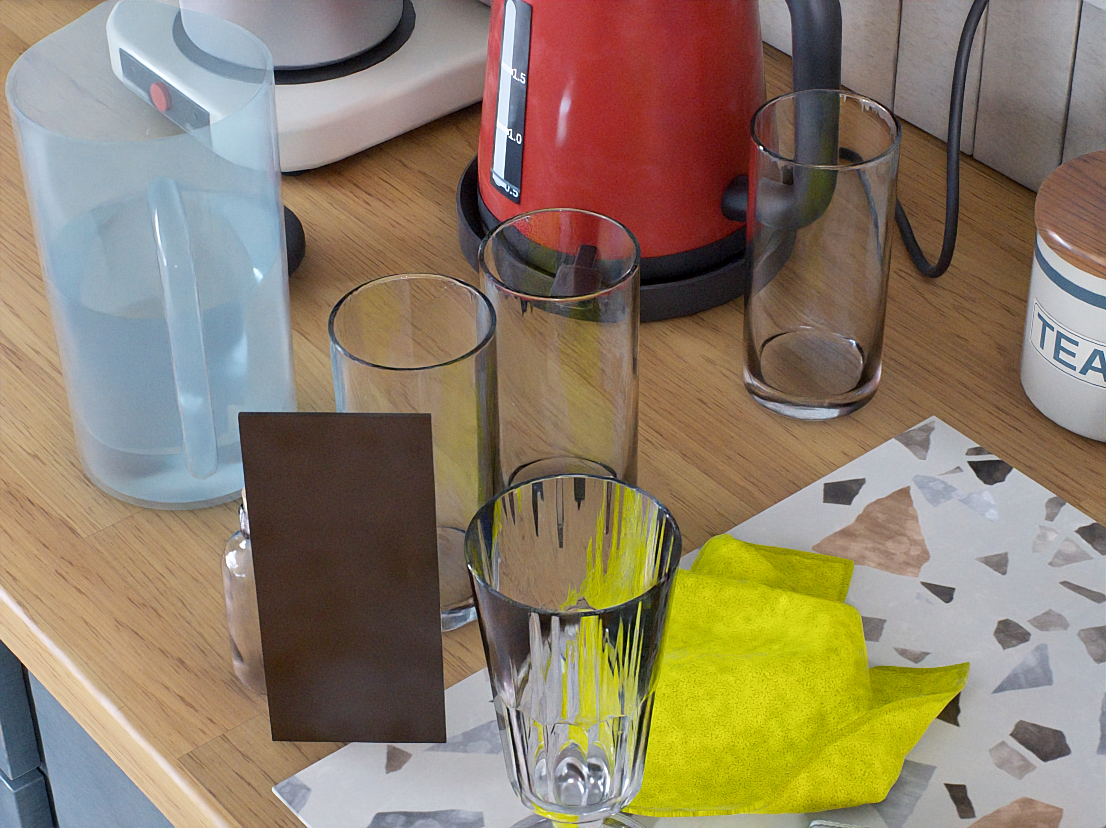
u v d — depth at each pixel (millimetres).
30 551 1149
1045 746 1036
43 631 1107
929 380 1240
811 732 1028
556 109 1235
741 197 1260
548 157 1252
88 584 1130
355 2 1390
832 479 1175
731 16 1225
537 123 1246
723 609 1077
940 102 1401
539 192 1265
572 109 1231
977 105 1381
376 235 1350
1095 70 1295
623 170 1243
